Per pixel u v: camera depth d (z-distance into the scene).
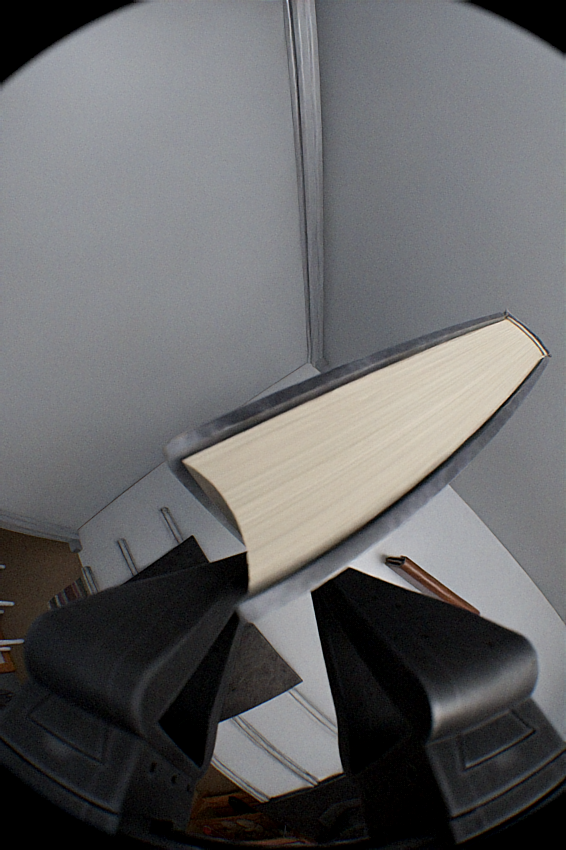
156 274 0.291
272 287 0.445
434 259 0.262
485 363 0.075
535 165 0.090
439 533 0.484
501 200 0.145
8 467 0.272
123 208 0.194
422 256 0.273
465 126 0.107
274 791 0.186
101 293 0.253
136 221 0.217
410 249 0.280
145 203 0.207
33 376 0.243
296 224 0.365
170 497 0.553
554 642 0.297
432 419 0.058
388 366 0.067
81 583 1.060
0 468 0.258
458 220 0.200
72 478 0.410
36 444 0.304
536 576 0.378
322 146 0.240
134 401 0.418
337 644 0.053
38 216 0.125
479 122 0.093
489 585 0.413
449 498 0.517
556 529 0.293
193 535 0.512
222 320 0.430
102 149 0.119
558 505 0.275
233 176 0.243
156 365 0.402
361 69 0.103
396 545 0.482
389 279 0.345
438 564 0.453
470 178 0.152
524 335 0.096
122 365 0.353
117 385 0.370
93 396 0.346
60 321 0.233
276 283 0.444
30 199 0.103
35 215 0.121
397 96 0.118
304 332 0.607
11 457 0.270
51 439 0.325
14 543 1.134
